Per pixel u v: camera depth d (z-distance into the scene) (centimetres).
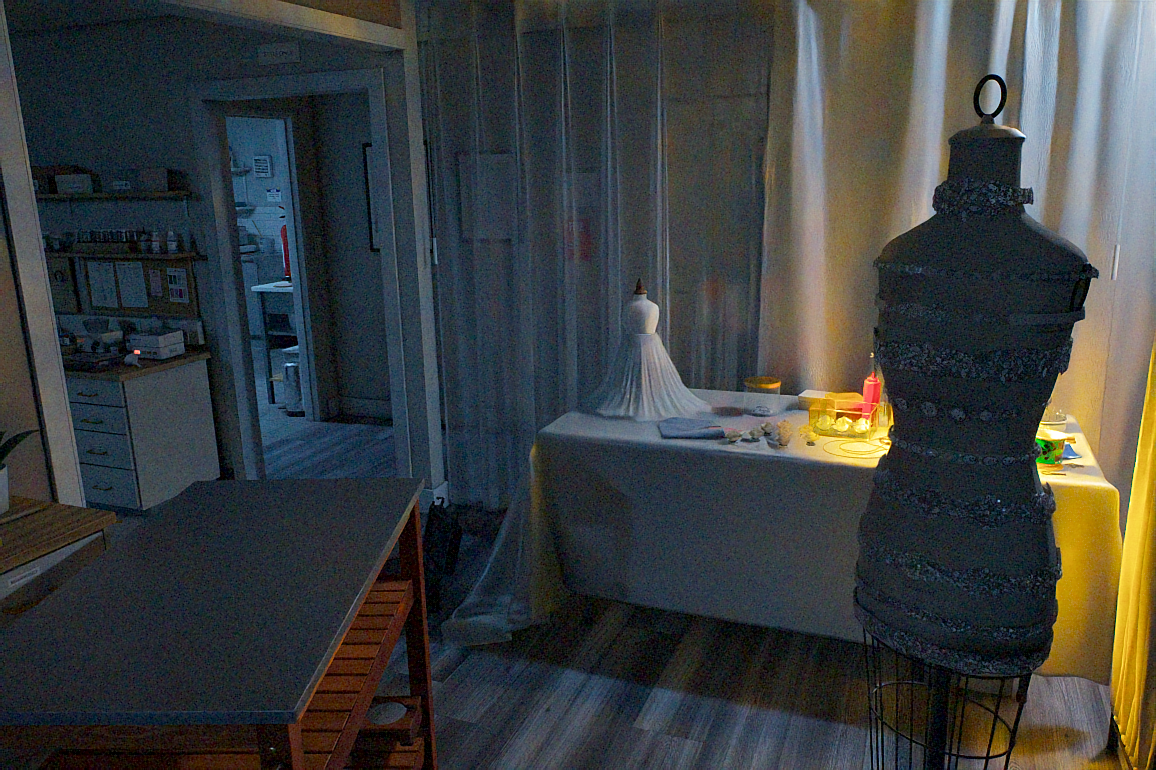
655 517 306.7
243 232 886.0
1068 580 260.8
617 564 316.8
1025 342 129.7
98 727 131.9
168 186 463.2
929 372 134.9
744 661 307.3
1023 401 133.6
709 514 298.8
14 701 130.1
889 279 145.2
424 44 547.6
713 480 295.5
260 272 848.1
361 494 210.1
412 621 223.8
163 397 451.7
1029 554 138.1
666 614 340.8
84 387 437.9
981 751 257.6
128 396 432.0
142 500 443.9
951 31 322.2
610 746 264.1
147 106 456.3
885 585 151.5
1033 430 138.4
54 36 469.1
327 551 178.9
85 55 464.1
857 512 279.6
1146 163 315.5
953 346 133.5
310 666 137.3
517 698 289.3
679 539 305.1
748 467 289.7
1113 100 305.7
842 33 335.7
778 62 344.1
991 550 138.6
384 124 405.1
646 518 308.1
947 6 318.9
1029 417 135.9
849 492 279.2
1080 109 309.0
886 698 284.1
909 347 136.3
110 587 165.6
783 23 339.0
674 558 307.5
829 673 298.8
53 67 474.2
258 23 315.7
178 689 132.1
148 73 451.2
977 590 139.5
